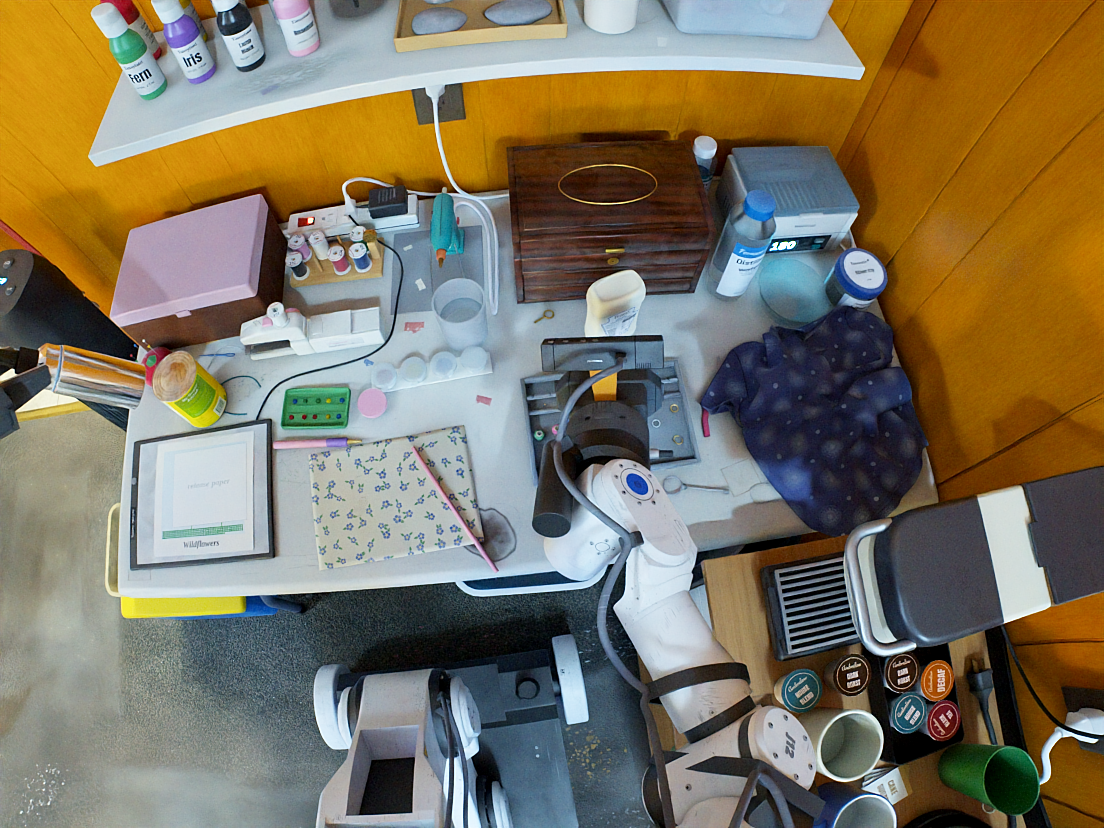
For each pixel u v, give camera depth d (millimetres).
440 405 847
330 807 622
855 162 923
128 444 823
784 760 396
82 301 843
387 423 837
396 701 815
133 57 481
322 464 815
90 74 612
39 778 1252
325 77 527
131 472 808
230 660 1398
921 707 601
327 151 855
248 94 524
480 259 929
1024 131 542
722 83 819
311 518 790
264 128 782
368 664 1410
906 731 592
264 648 1414
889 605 432
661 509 541
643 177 791
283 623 1438
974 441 729
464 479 808
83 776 1258
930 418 831
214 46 562
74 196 790
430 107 805
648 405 713
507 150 812
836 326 892
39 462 1574
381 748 767
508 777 1171
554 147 814
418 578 767
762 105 864
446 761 835
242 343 882
